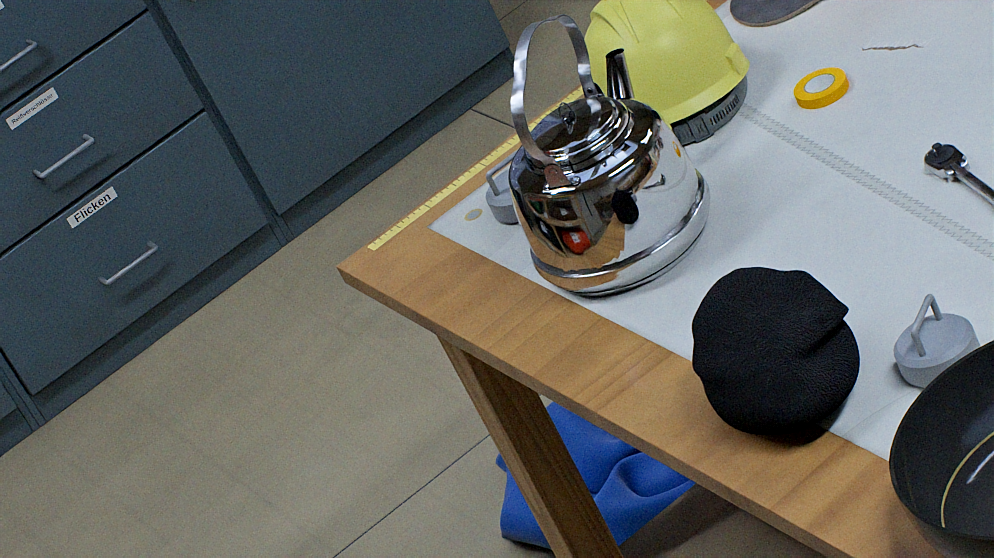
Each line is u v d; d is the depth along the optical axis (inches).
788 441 115.47
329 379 197.80
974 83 131.97
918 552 106.30
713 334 115.85
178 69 206.65
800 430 115.73
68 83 202.26
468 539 174.87
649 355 125.03
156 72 205.76
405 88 217.58
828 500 111.19
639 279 129.39
